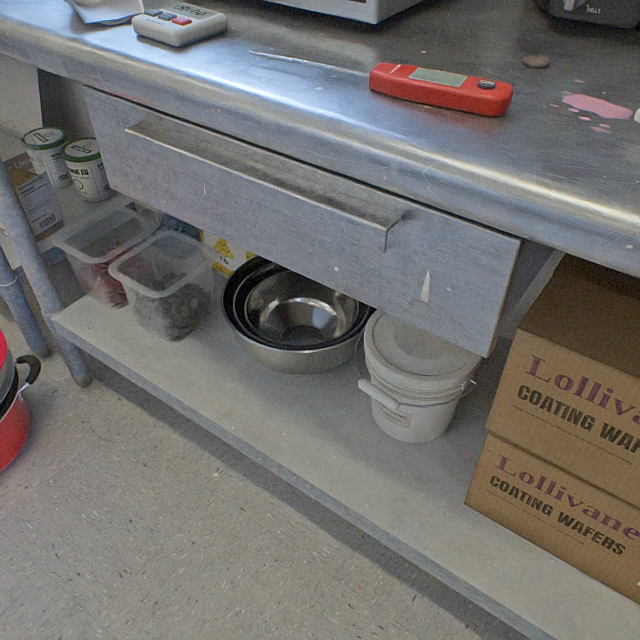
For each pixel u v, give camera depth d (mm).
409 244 477
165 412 1364
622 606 809
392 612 1041
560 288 703
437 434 1000
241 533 1148
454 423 1035
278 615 1037
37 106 1651
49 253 1415
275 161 513
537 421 723
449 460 979
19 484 1226
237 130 501
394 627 1022
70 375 1447
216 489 1218
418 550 867
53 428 1330
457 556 860
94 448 1291
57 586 1074
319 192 488
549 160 399
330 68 498
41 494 1210
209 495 1208
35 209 1376
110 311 1248
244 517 1173
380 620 1031
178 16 575
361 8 568
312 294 1206
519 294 535
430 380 858
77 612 1041
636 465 668
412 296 509
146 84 537
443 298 489
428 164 413
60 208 1540
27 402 1385
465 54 546
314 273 570
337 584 1076
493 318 470
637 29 599
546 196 377
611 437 667
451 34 588
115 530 1152
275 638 1009
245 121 489
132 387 1419
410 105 464
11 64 1649
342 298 1169
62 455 1278
